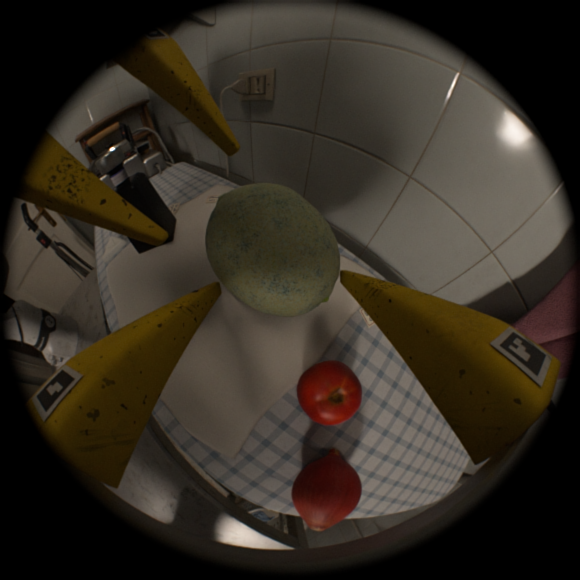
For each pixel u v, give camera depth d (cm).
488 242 14.3
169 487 11.7
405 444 12.5
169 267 21.6
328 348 18.5
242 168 44.2
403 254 30.4
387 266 35.8
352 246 39.7
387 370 17.6
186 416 13.1
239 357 17.3
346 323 20.2
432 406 14.9
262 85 17.6
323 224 8.2
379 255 35.5
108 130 15.9
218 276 8.7
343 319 20.3
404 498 7.3
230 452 11.9
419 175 17.8
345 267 23.9
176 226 25.5
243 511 13.6
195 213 27.2
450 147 11.0
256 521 11.9
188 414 13.3
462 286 22.8
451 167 12.9
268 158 35.5
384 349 18.9
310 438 13.6
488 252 15.1
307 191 36.6
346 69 10.2
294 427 14.2
